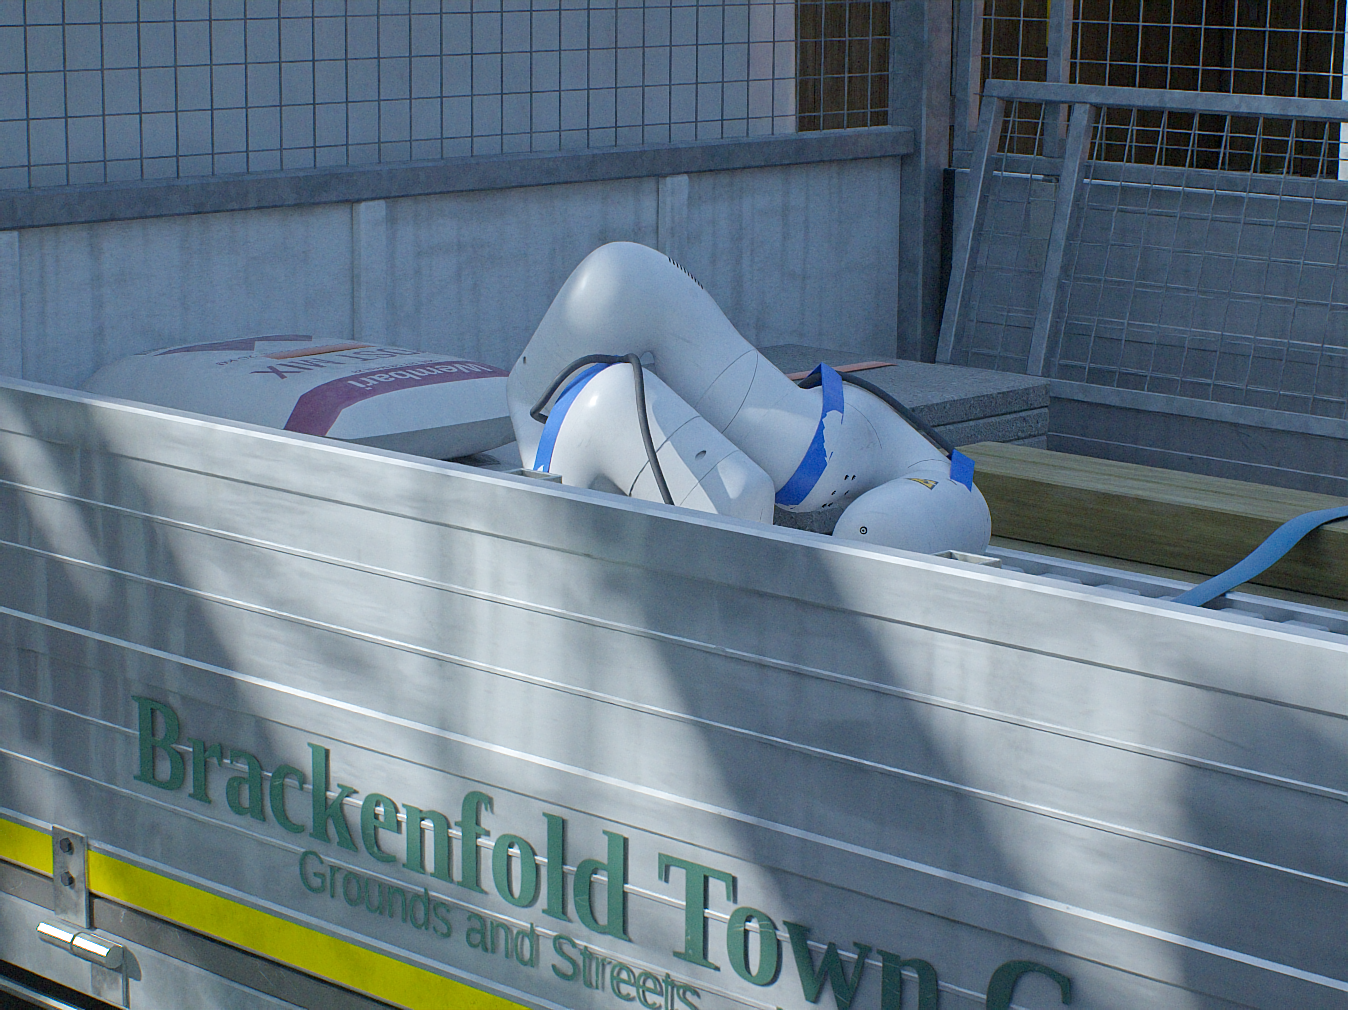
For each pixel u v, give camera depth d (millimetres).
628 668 2061
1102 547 3485
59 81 3710
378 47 3795
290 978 2353
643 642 2048
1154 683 1767
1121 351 4205
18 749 2572
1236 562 3364
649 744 2057
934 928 1906
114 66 3763
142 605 2427
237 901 2385
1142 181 4259
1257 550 3261
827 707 1943
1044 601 1809
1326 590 3290
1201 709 1747
